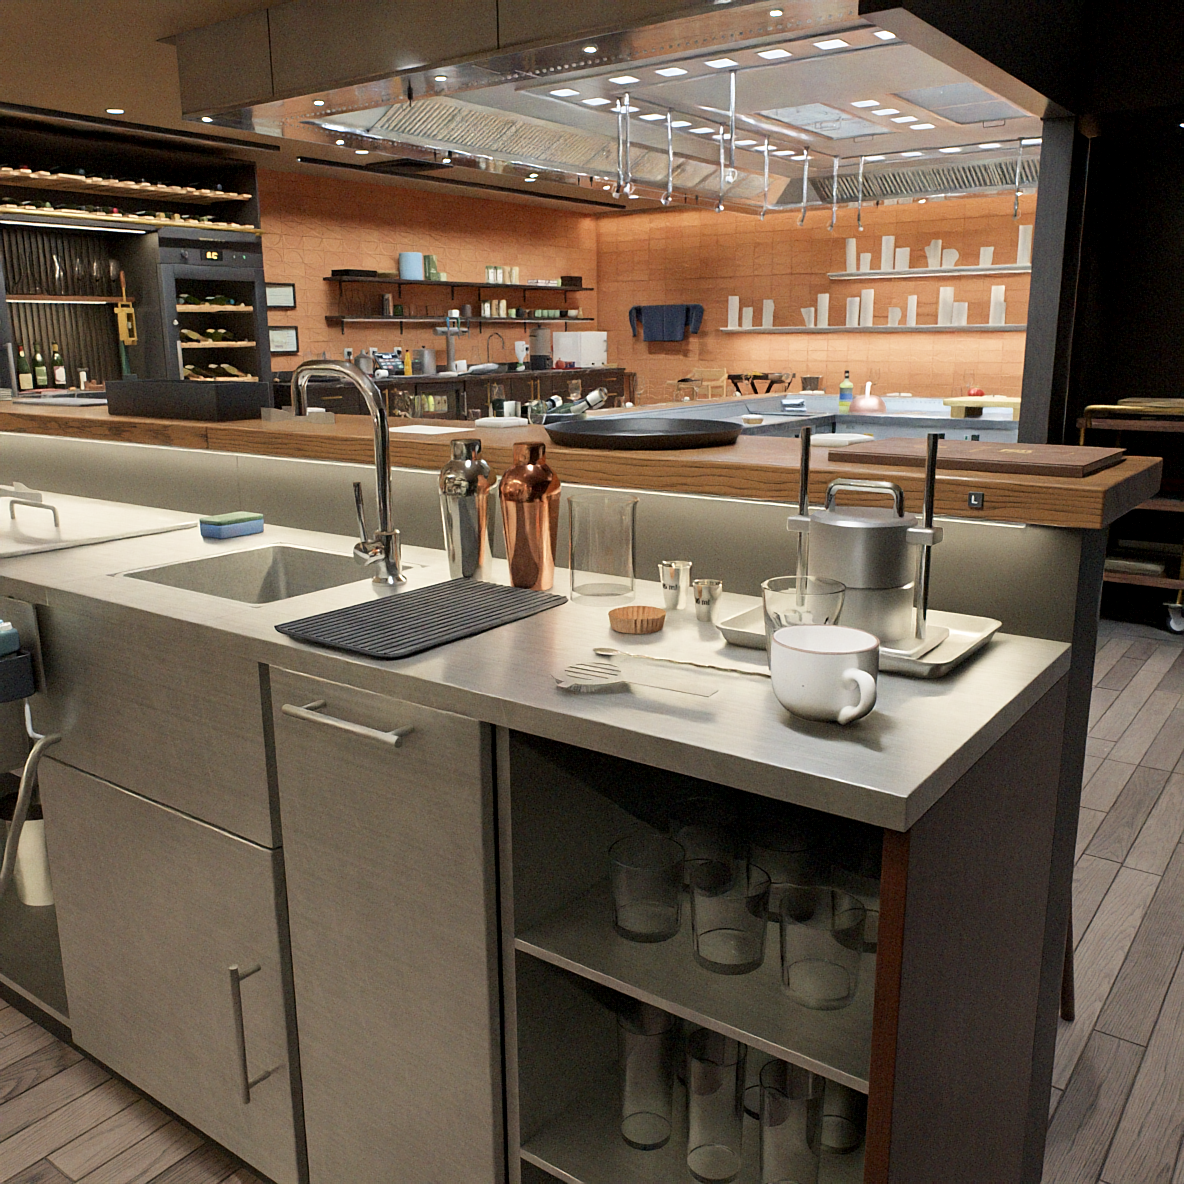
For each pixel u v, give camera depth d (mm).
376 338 9244
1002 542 1250
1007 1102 1261
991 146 6382
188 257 7087
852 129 5603
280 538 1904
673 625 1315
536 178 6391
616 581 1551
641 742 968
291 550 1841
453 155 5544
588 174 6279
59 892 1737
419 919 1214
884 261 9584
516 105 5131
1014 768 1083
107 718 1546
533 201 10288
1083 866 2594
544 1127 1248
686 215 10833
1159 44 4023
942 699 1042
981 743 974
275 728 1307
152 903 1565
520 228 10528
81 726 1595
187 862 1486
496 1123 1212
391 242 9241
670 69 4445
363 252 9011
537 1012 1211
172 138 6860
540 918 1192
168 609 1414
